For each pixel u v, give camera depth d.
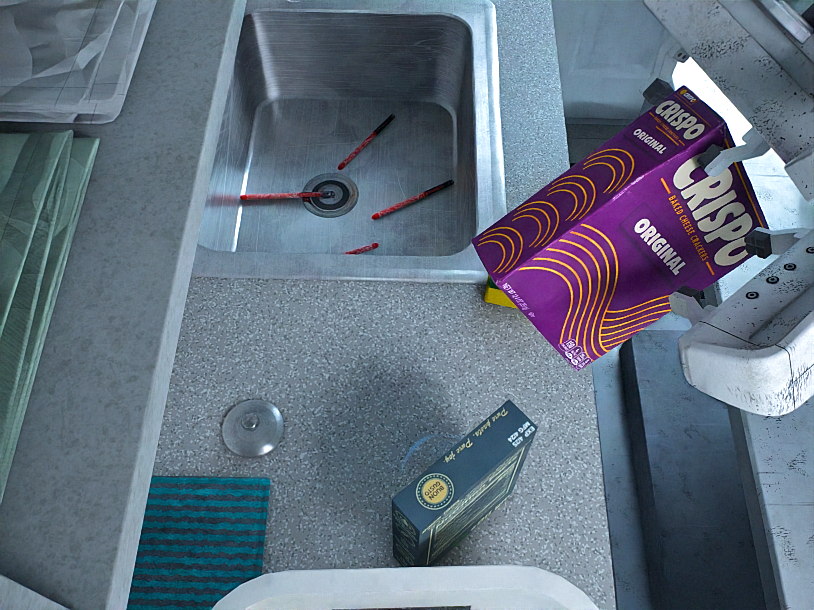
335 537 0.806
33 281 0.283
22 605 0.180
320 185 1.263
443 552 0.777
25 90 0.329
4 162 0.311
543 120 1.111
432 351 0.919
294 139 1.314
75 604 0.233
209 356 0.913
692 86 1.167
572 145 2.287
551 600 0.589
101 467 0.256
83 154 0.320
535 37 1.201
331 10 1.227
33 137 0.320
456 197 1.251
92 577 0.237
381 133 1.323
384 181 1.269
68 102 0.324
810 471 0.859
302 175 1.274
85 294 0.290
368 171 1.280
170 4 0.375
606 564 0.795
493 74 1.152
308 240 1.208
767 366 0.475
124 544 0.246
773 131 0.532
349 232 1.216
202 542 0.798
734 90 0.550
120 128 0.333
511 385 0.897
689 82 1.172
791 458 0.867
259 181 1.267
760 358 0.476
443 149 1.306
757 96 0.539
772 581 0.822
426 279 0.967
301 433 0.865
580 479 0.841
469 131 1.149
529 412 0.880
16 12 0.358
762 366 0.476
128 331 0.282
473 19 1.218
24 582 0.236
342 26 1.248
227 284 0.964
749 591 1.403
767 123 0.534
